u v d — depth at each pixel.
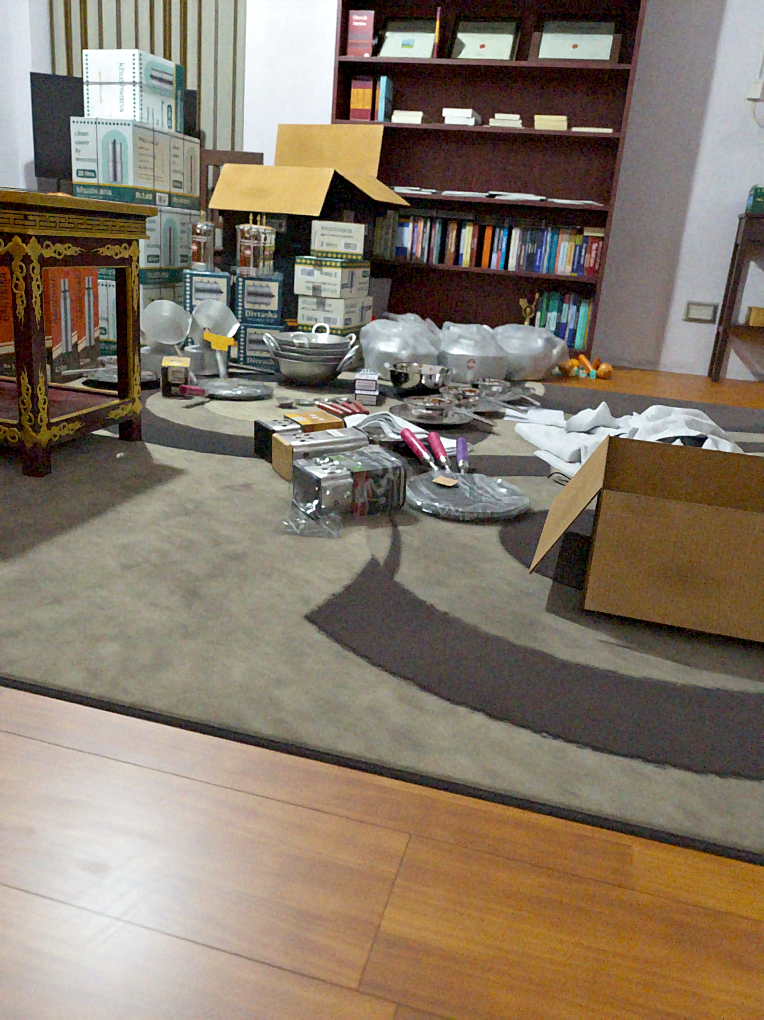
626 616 1.256
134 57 3.307
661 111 4.192
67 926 0.685
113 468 1.924
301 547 1.533
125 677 1.049
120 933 0.682
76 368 2.934
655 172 4.278
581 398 3.399
